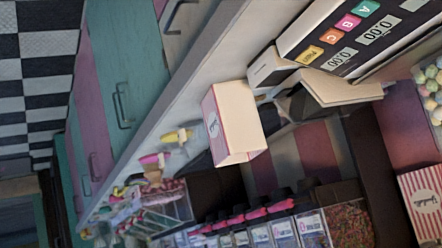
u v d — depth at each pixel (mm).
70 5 2226
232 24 708
